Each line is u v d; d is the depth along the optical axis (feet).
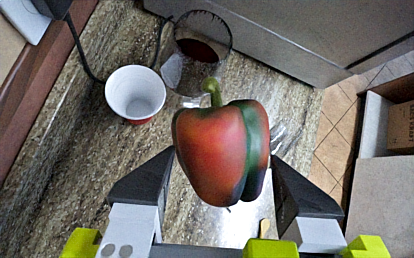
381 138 5.272
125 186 0.381
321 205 0.383
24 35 0.680
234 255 0.340
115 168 1.225
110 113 1.263
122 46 1.341
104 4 1.086
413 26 0.932
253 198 0.550
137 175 0.414
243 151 0.470
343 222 5.047
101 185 1.193
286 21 1.128
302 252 0.370
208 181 0.481
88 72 1.086
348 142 5.463
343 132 5.468
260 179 0.532
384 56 1.146
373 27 1.006
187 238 1.270
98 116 1.243
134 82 1.103
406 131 4.909
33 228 1.079
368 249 0.338
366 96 5.679
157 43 1.391
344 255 0.349
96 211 1.167
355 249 0.362
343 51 1.203
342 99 5.629
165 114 1.348
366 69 1.279
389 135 5.268
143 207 0.362
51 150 1.034
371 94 5.410
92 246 0.352
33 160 0.909
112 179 1.212
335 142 5.351
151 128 1.312
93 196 1.174
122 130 1.266
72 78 0.994
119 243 0.326
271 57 1.441
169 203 1.274
